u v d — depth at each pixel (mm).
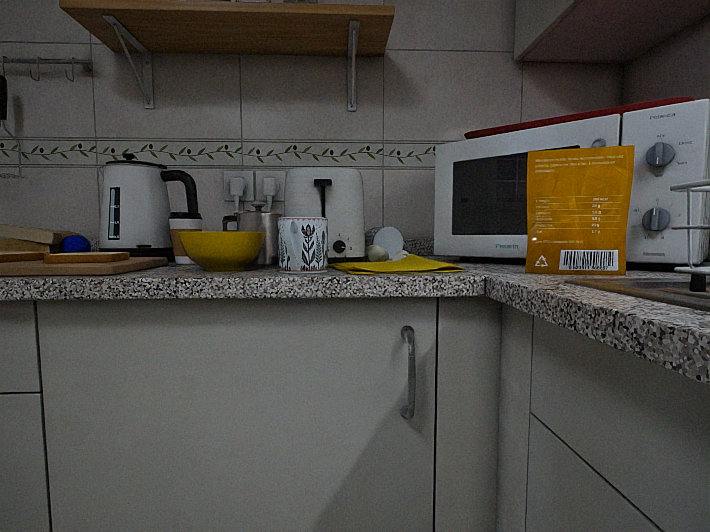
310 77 1149
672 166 630
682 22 951
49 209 1148
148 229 882
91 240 1143
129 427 626
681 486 306
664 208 640
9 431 618
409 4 1145
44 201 1145
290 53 1127
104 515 636
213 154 1155
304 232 628
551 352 490
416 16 1148
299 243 629
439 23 1153
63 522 634
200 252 649
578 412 436
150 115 1138
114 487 633
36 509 631
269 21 959
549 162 614
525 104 1183
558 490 476
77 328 610
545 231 613
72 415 621
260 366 627
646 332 286
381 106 1165
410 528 662
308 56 1144
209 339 620
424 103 1170
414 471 654
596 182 594
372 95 1161
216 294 575
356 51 1106
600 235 592
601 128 690
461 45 1161
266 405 633
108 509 636
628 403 361
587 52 1106
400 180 1185
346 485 650
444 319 634
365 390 638
